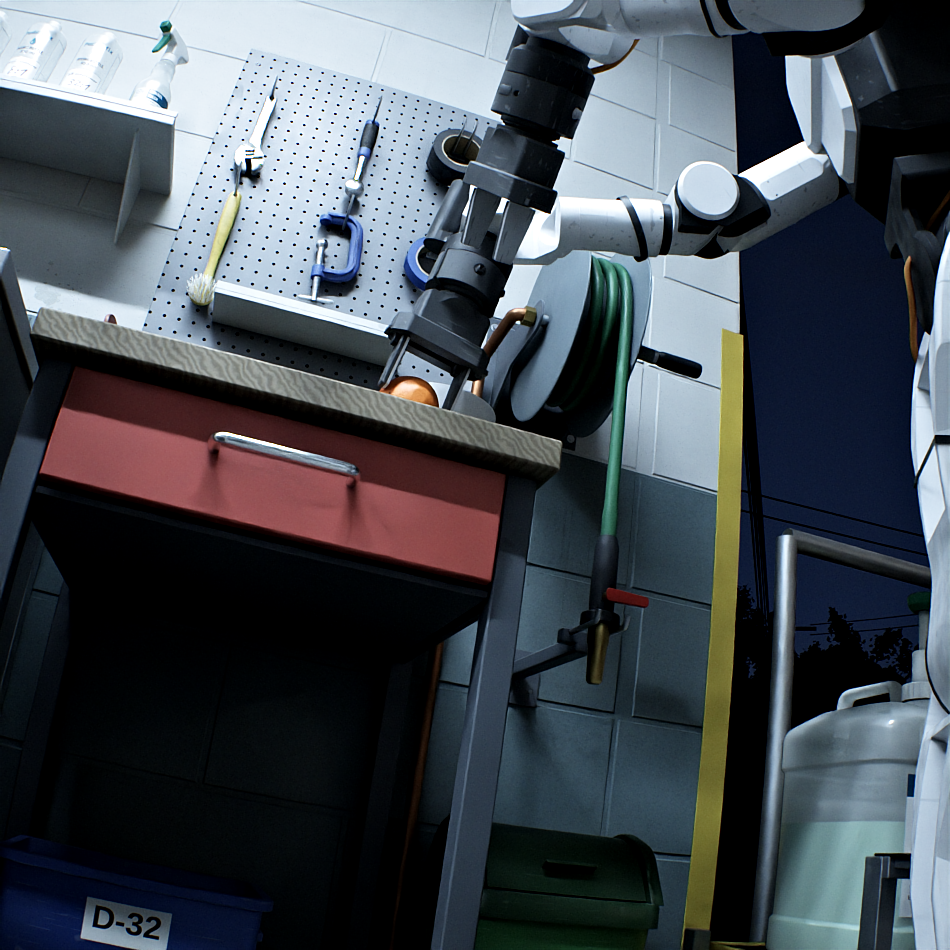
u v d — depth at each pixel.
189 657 1.298
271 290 1.496
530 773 1.404
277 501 0.859
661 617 1.563
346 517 0.876
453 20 1.868
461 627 1.058
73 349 0.824
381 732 1.298
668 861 1.427
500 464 0.945
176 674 1.284
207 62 1.634
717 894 8.752
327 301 1.501
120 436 0.829
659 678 1.525
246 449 0.830
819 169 1.053
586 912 1.081
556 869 1.123
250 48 1.676
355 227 1.562
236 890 1.029
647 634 1.544
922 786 0.648
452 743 1.381
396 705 1.318
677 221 1.044
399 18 1.822
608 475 1.233
